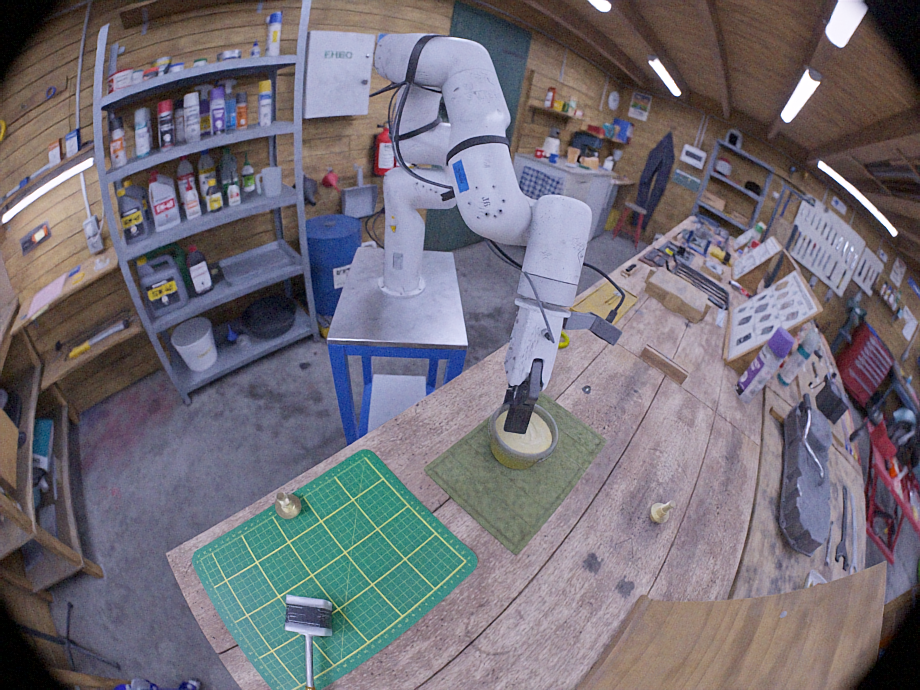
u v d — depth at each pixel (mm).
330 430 1415
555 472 448
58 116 341
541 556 355
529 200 405
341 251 1627
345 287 835
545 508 404
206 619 212
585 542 372
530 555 355
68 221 671
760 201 2552
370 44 1211
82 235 773
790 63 687
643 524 392
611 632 273
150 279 968
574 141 3071
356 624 263
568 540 373
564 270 378
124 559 662
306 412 1462
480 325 2154
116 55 417
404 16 1304
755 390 590
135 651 372
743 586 291
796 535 306
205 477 1092
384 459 435
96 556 583
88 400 1072
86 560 482
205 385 1445
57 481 586
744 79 1419
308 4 729
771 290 807
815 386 657
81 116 464
